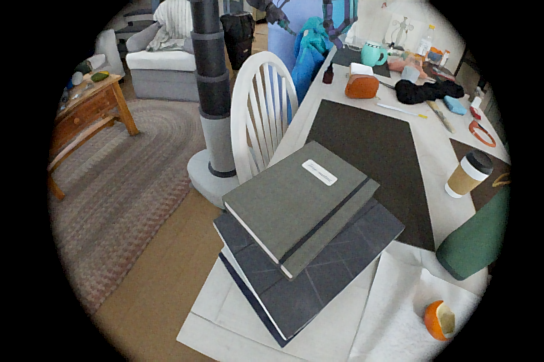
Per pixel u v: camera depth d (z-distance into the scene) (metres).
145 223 1.115
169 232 1.105
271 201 0.299
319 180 0.333
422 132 0.594
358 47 1.193
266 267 0.264
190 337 0.233
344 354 0.233
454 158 0.524
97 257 0.952
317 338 0.245
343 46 1.133
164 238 1.079
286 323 0.223
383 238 0.303
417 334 0.248
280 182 0.324
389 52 1.152
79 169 1.330
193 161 1.113
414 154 0.512
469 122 0.695
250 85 0.468
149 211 1.169
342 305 0.274
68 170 1.311
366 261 0.278
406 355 0.230
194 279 0.958
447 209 0.401
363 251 0.287
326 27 0.296
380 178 0.442
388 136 0.554
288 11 1.262
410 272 0.305
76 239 0.993
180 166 1.424
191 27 2.009
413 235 0.353
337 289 0.252
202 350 0.225
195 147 1.567
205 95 0.752
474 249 0.257
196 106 1.961
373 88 0.669
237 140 0.417
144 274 0.943
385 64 1.015
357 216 0.326
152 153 1.489
